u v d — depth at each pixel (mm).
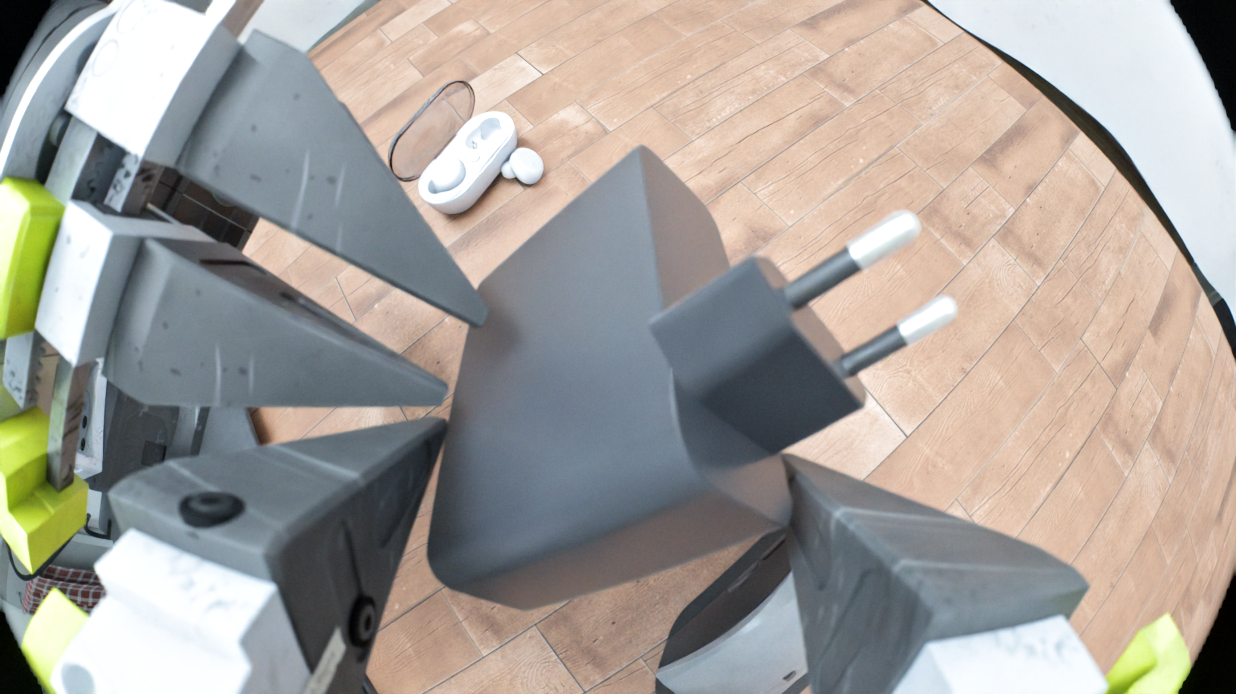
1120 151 389
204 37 51
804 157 308
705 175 314
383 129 379
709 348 65
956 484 233
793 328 61
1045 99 297
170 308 66
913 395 252
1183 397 208
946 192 285
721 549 75
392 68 407
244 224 184
